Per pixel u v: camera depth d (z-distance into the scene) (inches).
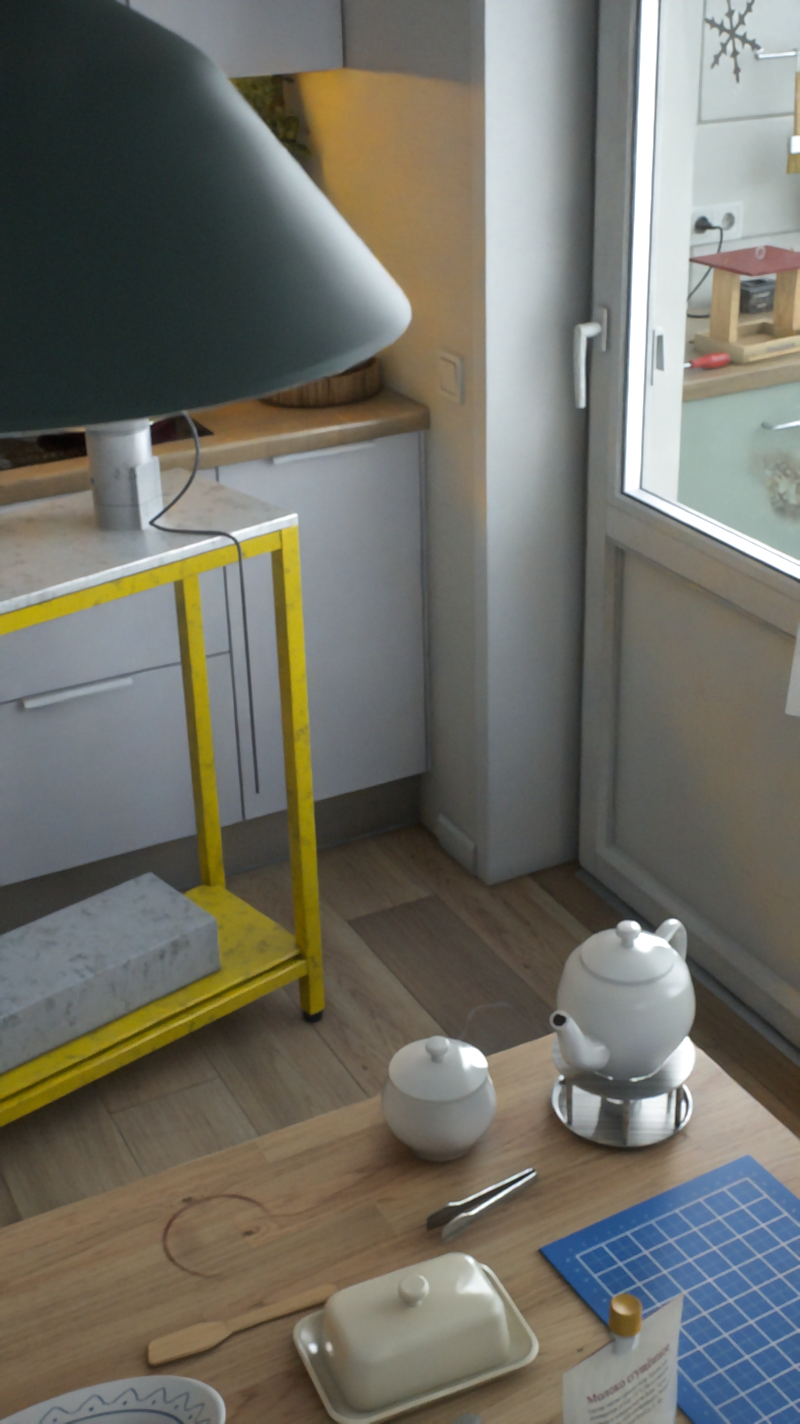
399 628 127.37
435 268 114.79
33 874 121.00
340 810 134.19
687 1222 55.49
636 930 57.32
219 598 119.26
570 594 121.99
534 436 115.23
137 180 23.92
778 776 106.77
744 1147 58.86
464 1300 50.08
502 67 103.58
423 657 129.46
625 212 106.51
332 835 134.79
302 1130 60.25
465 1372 49.80
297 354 24.54
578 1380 43.03
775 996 110.79
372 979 118.79
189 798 124.61
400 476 122.23
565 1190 57.17
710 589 106.85
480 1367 49.98
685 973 57.81
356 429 118.08
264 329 24.32
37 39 24.20
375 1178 57.94
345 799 134.00
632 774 122.68
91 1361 51.09
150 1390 48.79
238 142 25.58
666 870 121.48
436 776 133.63
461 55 105.48
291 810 107.29
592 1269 53.74
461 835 131.16
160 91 24.69
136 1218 56.50
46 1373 50.72
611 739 123.30
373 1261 54.47
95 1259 54.87
